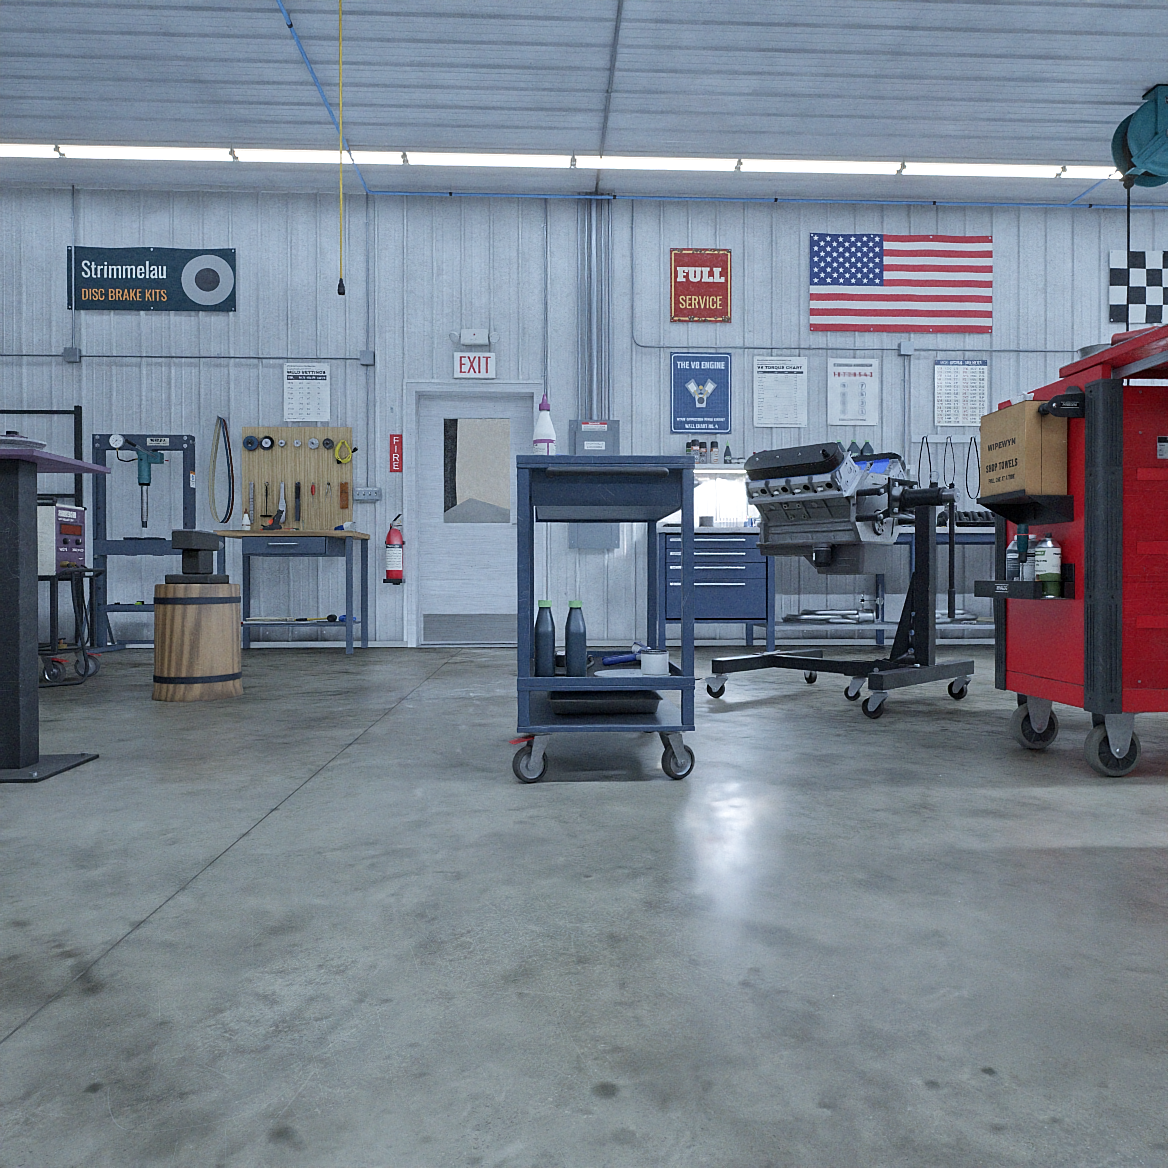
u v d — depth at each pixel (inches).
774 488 149.70
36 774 91.94
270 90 211.37
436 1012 42.80
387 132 231.62
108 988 45.34
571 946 50.43
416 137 234.26
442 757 103.34
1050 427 94.73
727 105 218.55
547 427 91.02
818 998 44.17
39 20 184.88
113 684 174.27
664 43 193.13
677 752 91.20
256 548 240.46
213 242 263.17
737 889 59.59
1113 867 64.01
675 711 98.94
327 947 50.33
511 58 198.58
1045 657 99.95
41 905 56.82
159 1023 41.77
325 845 69.47
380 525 266.05
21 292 260.04
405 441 265.37
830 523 148.32
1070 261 275.10
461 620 274.27
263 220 263.79
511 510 274.66
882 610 269.12
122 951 49.82
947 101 215.47
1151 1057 38.72
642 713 97.27
